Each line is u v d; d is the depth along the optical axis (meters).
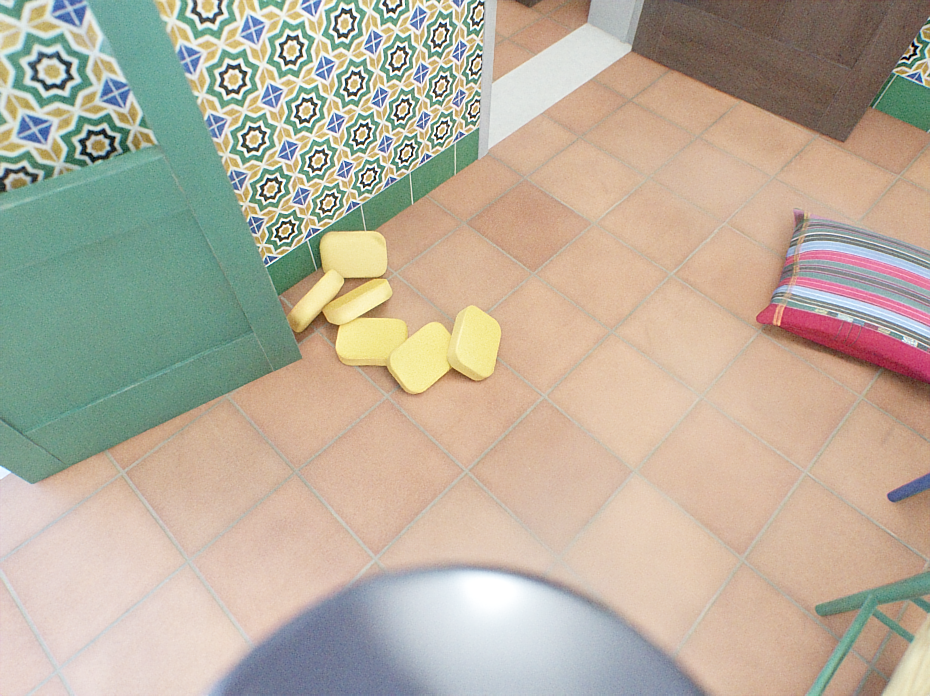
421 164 1.911
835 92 2.089
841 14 1.948
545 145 2.173
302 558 1.400
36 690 1.260
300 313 1.622
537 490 1.492
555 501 1.477
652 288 1.832
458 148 2.003
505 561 1.401
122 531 1.429
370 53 1.495
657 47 2.386
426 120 1.801
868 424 1.599
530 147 2.166
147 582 1.370
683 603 1.358
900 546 1.434
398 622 0.423
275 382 1.644
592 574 1.388
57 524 1.437
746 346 1.724
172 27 1.126
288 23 1.288
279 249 1.682
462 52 1.736
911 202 2.034
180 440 1.552
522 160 2.129
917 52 2.102
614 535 1.436
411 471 1.514
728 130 2.224
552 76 2.388
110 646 1.302
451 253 1.898
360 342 1.656
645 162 2.130
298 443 1.551
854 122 2.112
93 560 1.394
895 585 1.122
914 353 1.581
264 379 1.649
